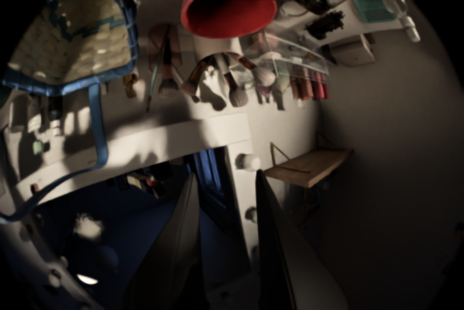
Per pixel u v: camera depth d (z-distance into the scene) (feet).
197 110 1.217
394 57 0.738
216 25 0.491
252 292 1.942
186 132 1.058
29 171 0.452
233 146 1.258
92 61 0.384
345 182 2.089
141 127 1.018
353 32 0.641
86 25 0.255
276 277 0.164
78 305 0.578
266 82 0.677
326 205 2.537
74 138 0.736
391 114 1.135
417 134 0.823
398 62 0.720
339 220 2.296
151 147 0.950
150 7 0.399
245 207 1.401
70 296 0.547
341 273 2.252
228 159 1.287
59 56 0.223
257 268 1.646
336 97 1.839
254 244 1.539
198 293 0.218
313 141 2.083
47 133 0.566
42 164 0.558
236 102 1.026
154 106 1.042
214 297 1.387
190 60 1.110
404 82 0.775
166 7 0.444
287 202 1.933
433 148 0.596
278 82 0.935
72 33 0.222
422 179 0.816
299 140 1.901
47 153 0.588
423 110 0.637
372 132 1.486
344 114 1.819
